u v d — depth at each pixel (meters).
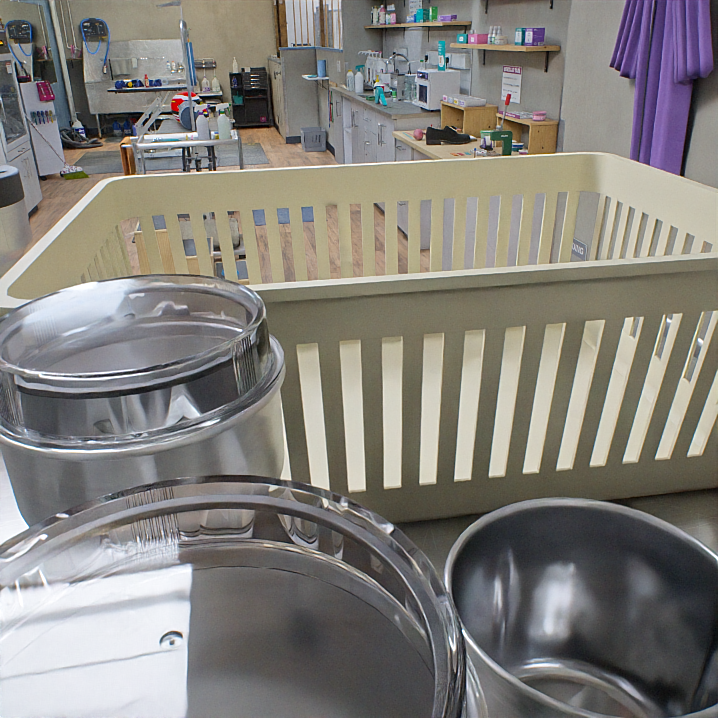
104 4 10.866
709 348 0.350
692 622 0.225
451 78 5.064
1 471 0.443
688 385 0.462
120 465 0.197
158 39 11.207
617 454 0.377
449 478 0.369
